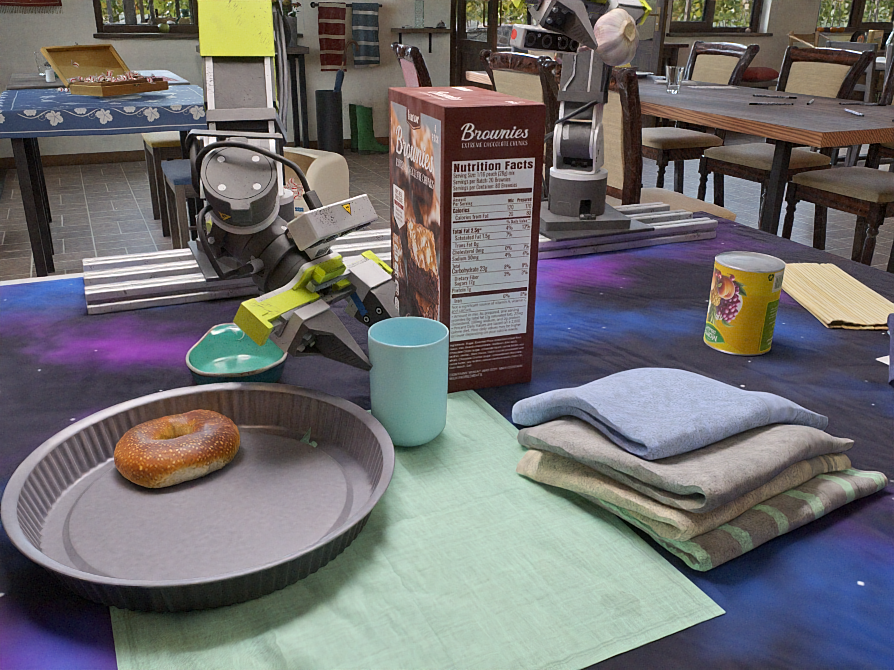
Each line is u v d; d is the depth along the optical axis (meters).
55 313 1.012
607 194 2.601
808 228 4.334
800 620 0.520
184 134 3.760
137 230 4.117
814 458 0.647
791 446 0.611
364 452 0.683
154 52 5.695
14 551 0.574
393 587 0.543
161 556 0.561
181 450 0.639
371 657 0.484
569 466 0.642
